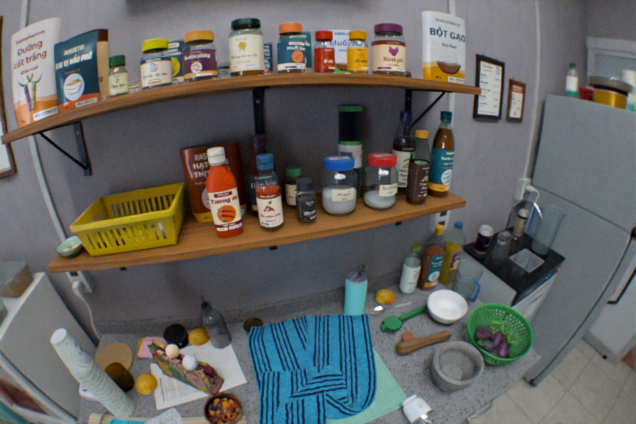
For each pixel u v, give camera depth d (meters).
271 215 0.523
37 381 0.279
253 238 0.516
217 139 0.599
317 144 0.689
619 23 0.654
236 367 0.647
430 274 0.906
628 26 0.599
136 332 0.702
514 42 0.762
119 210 0.569
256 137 0.541
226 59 0.531
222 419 0.452
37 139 0.403
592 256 0.742
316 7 0.540
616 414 0.489
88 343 0.594
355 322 0.823
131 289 0.661
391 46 0.472
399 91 0.702
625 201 0.578
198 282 0.731
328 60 0.471
